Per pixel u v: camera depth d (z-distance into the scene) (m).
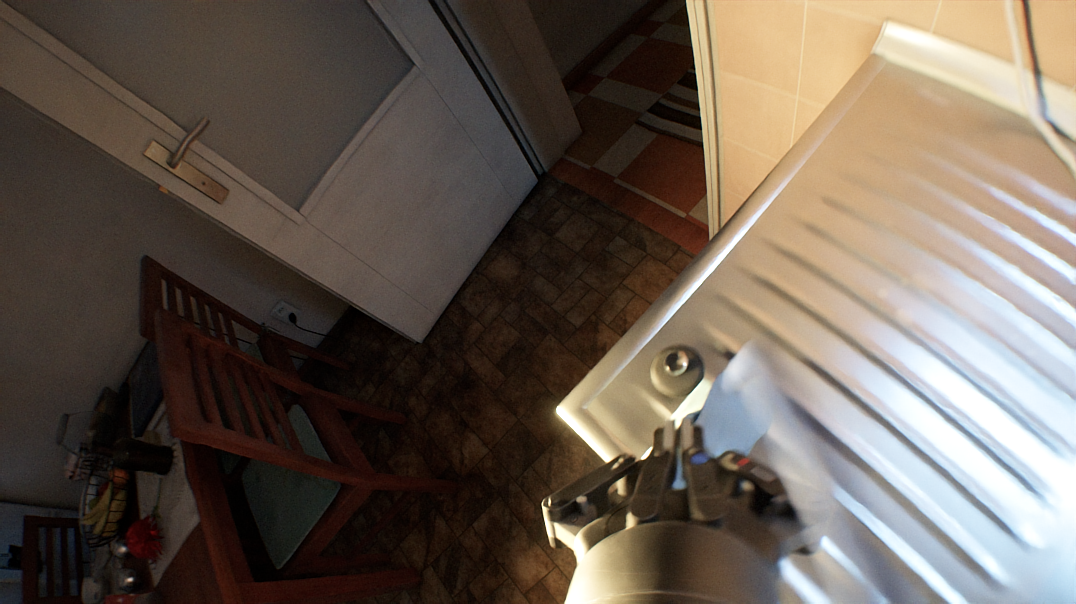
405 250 1.354
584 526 0.181
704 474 0.175
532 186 1.612
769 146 0.623
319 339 1.846
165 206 1.108
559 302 1.416
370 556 1.339
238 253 1.368
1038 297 0.224
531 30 1.175
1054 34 0.186
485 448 1.380
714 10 0.474
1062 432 0.197
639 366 0.373
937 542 0.227
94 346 1.198
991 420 0.227
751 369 0.063
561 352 1.358
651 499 0.165
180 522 0.843
